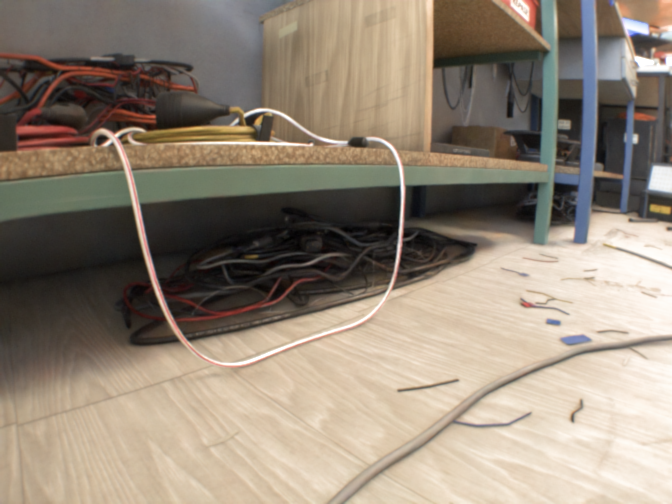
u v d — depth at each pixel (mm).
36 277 577
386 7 541
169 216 767
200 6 711
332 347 403
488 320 475
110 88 547
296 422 280
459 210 1572
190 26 708
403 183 455
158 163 273
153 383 316
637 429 247
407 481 222
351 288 578
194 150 292
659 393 290
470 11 657
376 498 208
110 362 342
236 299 531
